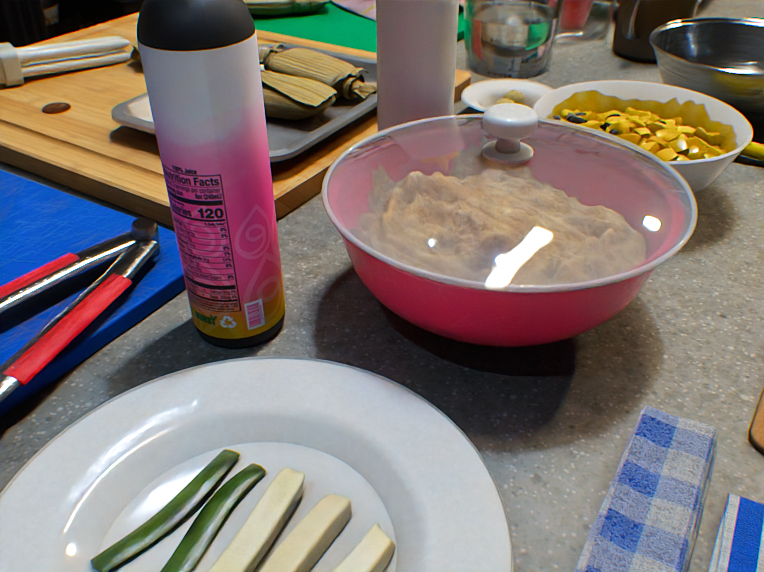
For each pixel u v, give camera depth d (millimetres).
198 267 381
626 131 522
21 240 485
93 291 414
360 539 303
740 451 347
